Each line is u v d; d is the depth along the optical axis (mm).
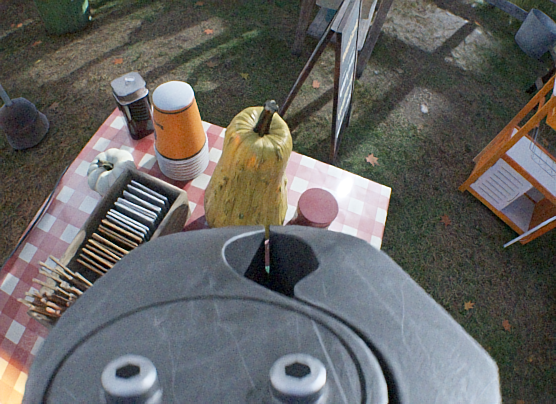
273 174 348
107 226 426
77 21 1968
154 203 458
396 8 2835
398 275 61
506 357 1373
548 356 1395
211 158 578
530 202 1809
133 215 440
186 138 469
